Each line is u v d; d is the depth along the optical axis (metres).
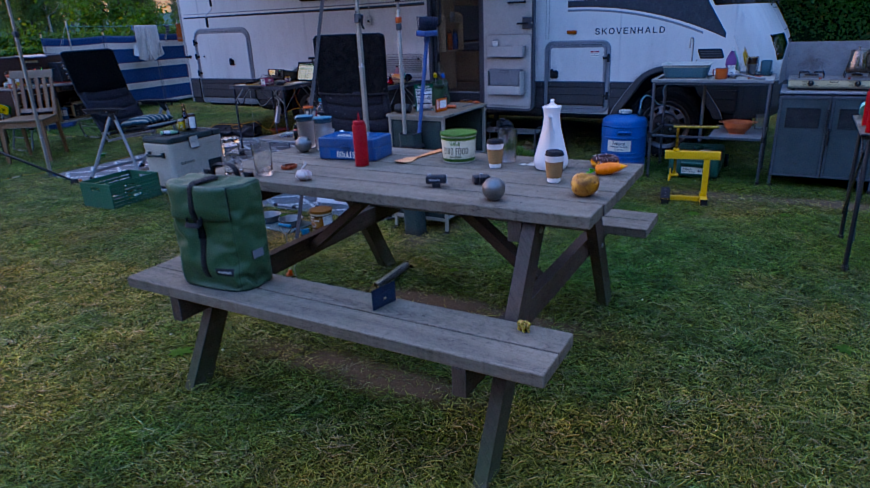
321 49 4.267
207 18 7.628
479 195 2.020
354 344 2.638
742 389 2.226
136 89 10.995
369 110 4.311
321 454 1.979
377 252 3.356
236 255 2.077
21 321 3.002
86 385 2.425
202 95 8.194
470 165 2.437
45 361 2.605
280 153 2.830
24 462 1.985
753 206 4.261
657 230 3.837
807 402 2.138
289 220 4.319
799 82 4.465
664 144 5.694
